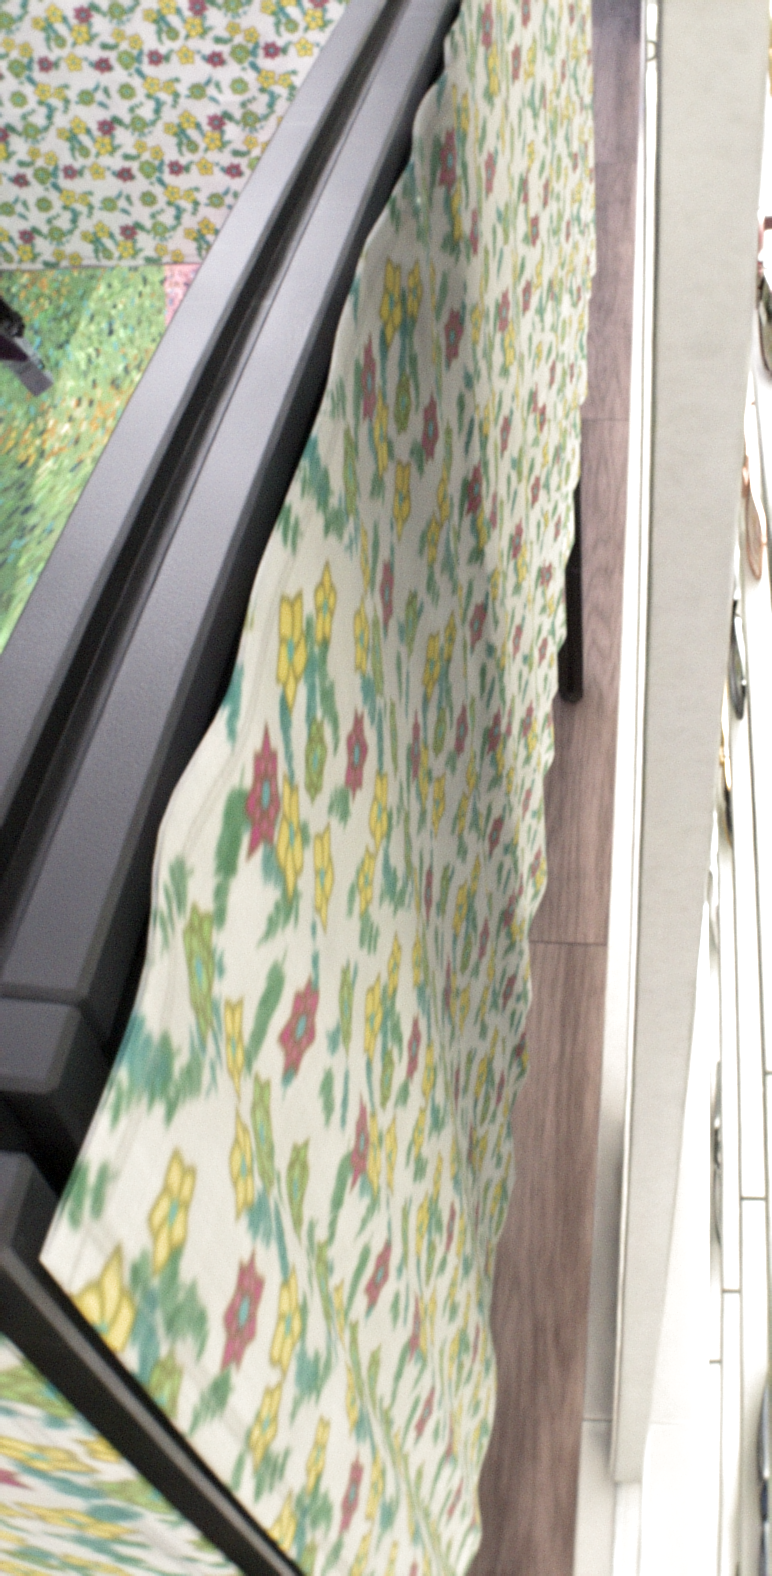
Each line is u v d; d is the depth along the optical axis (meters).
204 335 0.333
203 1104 0.226
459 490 0.550
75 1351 0.195
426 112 0.441
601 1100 1.085
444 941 0.555
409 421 0.427
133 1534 0.250
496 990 0.710
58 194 1.693
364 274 0.361
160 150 1.644
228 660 0.285
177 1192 0.213
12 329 1.147
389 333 0.395
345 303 0.364
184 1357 0.220
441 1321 0.548
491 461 0.641
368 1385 0.400
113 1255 0.190
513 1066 0.863
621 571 2.392
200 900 0.239
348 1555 0.351
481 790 0.663
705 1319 0.950
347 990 0.354
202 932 0.241
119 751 0.234
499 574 0.687
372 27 0.500
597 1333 0.946
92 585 0.266
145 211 1.703
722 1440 0.659
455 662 0.532
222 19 1.523
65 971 0.201
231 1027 0.259
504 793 0.709
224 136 1.622
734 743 0.848
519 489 0.763
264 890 0.270
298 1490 0.296
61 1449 0.205
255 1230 0.257
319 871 0.320
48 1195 0.184
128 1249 0.195
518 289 0.789
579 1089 1.684
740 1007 0.713
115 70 1.574
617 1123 1.069
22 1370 0.175
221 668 0.266
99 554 0.273
